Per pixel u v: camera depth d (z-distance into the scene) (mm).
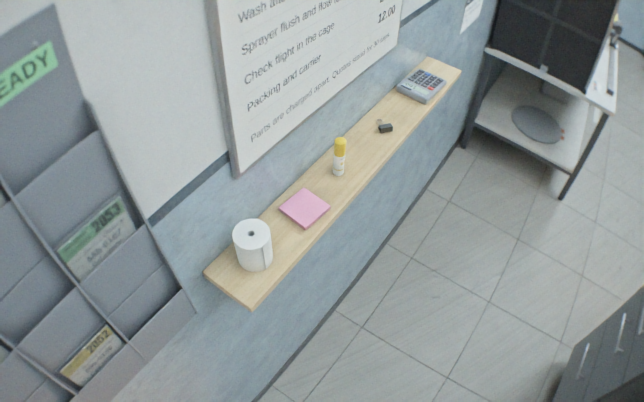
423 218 2244
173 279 643
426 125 1717
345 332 1825
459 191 2372
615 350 1060
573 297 1897
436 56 1405
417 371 1696
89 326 513
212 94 594
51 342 455
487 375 1664
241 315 1054
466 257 2081
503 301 1908
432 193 2360
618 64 3634
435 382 1658
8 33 289
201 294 834
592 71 1731
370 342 1793
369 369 1709
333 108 938
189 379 970
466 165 2510
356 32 829
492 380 1645
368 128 1070
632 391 910
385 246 2128
